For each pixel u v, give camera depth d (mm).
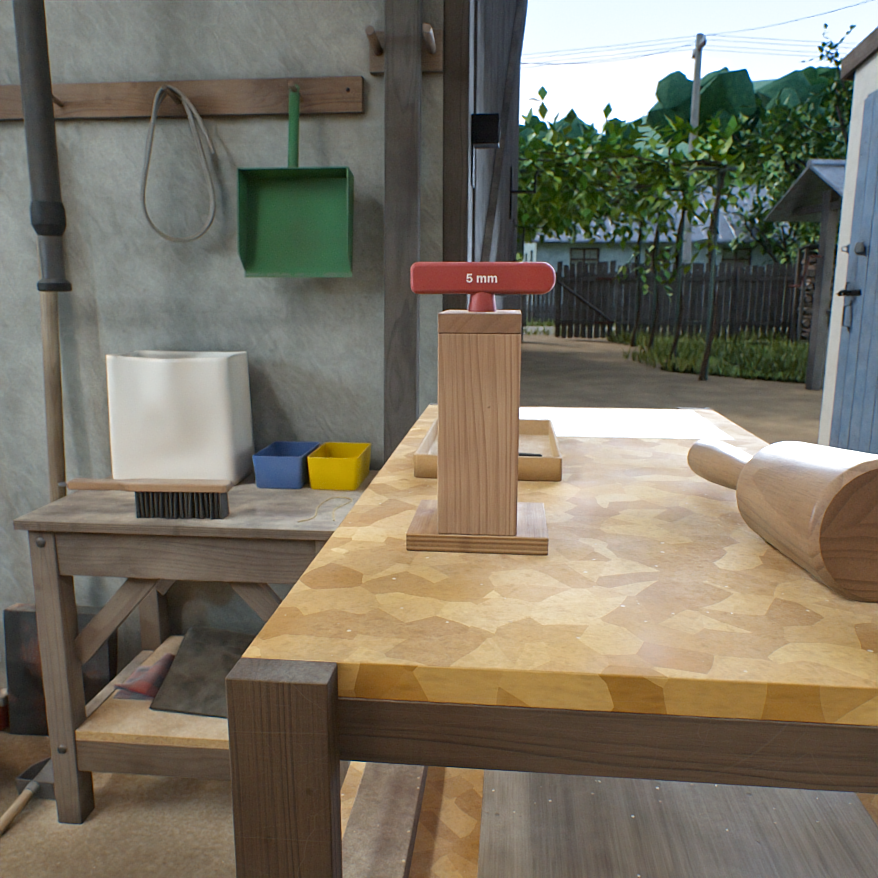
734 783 336
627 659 346
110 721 1486
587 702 335
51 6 1624
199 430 1573
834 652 353
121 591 1420
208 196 1668
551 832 514
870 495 398
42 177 1371
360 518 558
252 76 1611
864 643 362
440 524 483
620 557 477
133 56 1627
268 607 1397
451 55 1565
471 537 482
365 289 1673
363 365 1706
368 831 495
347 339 1699
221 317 1717
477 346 459
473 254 1818
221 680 1568
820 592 423
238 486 1598
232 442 1581
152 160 1665
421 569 456
